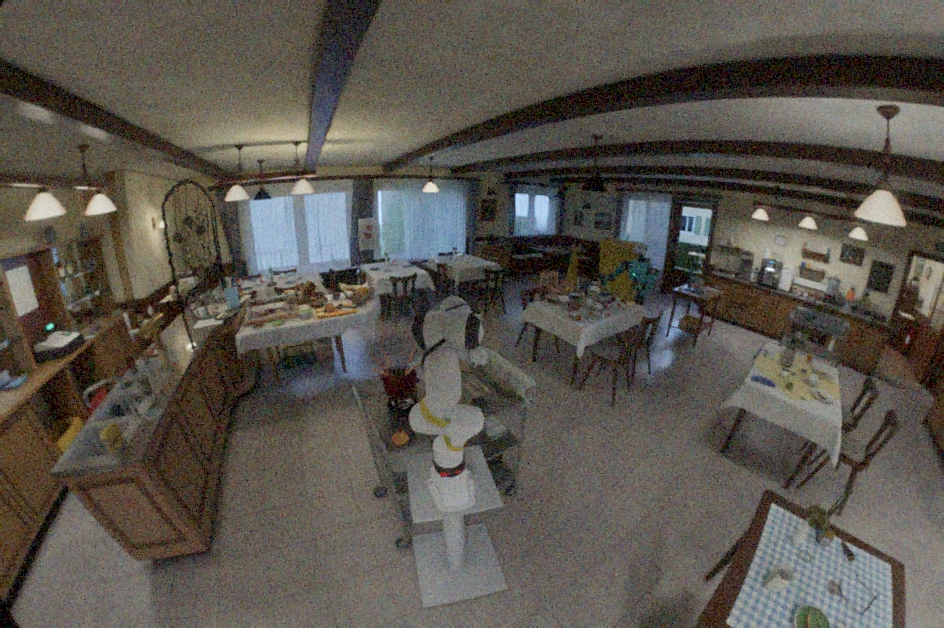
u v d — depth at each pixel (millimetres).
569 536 1519
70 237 1614
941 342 1734
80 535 705
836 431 1166
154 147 1525
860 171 1518
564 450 2257
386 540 1466
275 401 2623
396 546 1403
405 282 4400
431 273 6895
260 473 1769
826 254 3352
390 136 3201
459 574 1287
